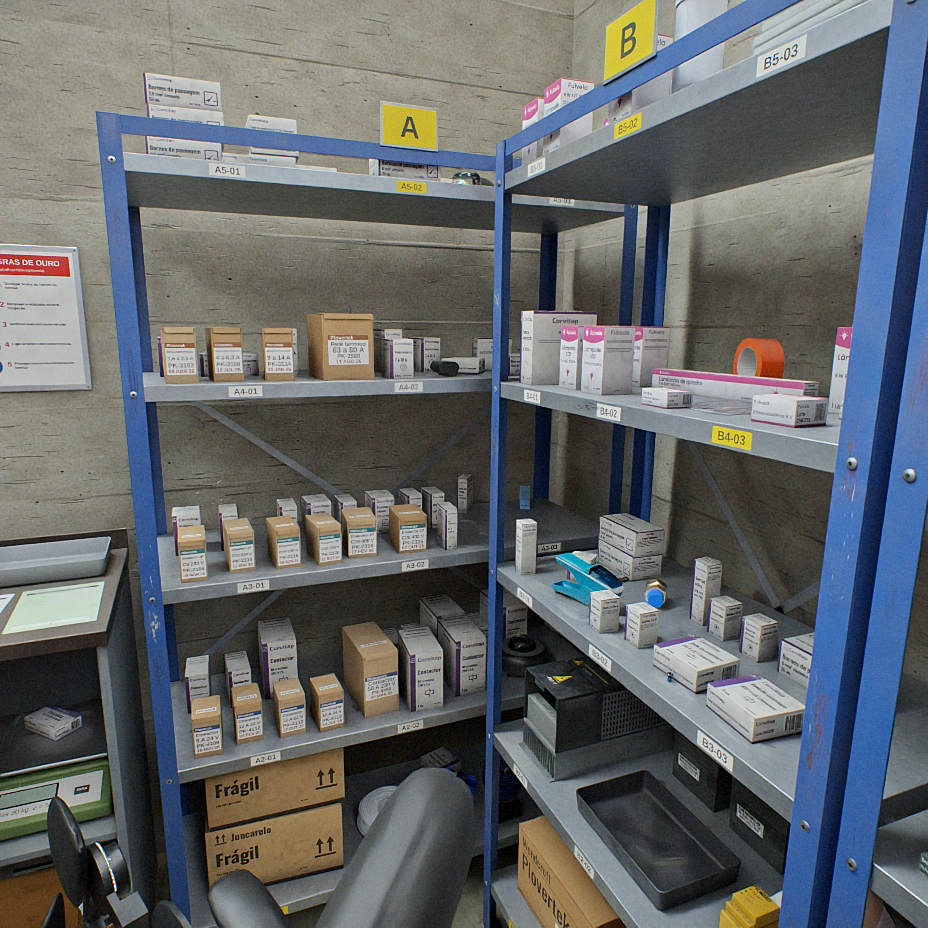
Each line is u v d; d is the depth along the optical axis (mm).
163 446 1677
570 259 1964
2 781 1336
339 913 323
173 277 1613
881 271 598
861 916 662
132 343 1199
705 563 1155
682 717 902
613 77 941
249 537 1399
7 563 1517
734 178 1171
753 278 1337
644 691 978
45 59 1440
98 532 1611
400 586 1997
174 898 1431
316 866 1616
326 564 1449
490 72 1804
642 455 1568
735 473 1418
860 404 626
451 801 389
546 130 1125
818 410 772
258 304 1697
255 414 1745
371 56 1684
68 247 1511
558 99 1108
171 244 1598
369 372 1407
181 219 1595
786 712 843
